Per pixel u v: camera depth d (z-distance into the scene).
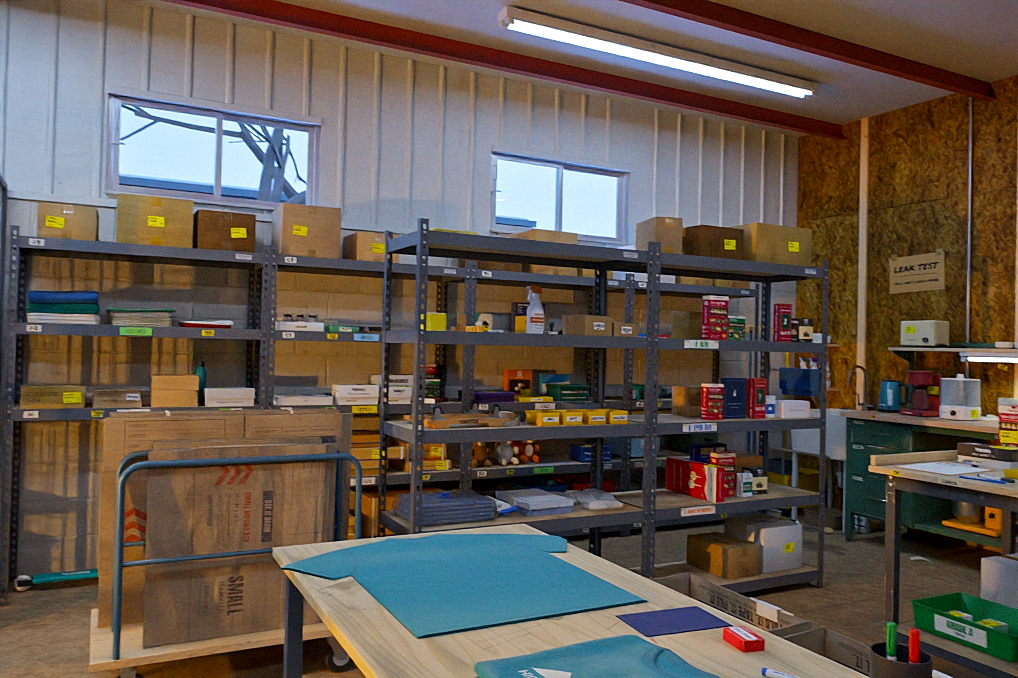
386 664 1.324
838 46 4.698
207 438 3.090
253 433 3.170
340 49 4.992
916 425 5.003
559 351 5.733
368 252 4.639
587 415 3.706
